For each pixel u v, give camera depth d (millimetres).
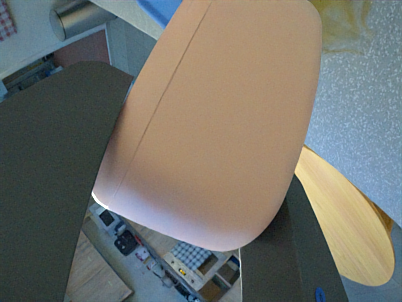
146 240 2949
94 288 2734
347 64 202
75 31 1786
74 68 53
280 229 75
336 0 173
